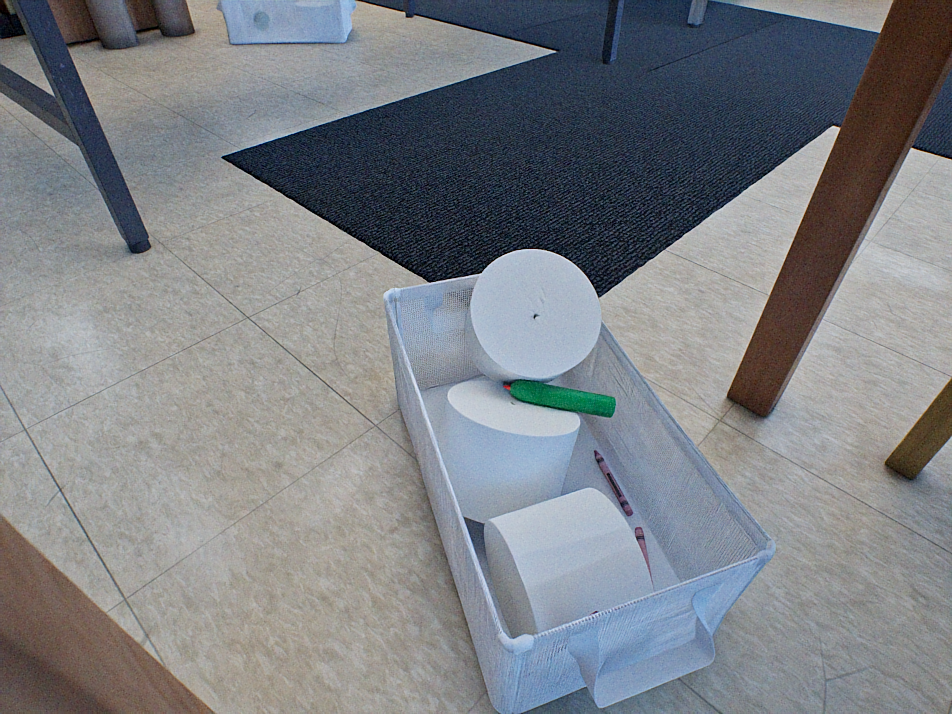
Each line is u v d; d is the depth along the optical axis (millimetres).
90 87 1605
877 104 473
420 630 521
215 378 754
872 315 880
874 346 825
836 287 603
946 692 486
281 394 735
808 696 484
